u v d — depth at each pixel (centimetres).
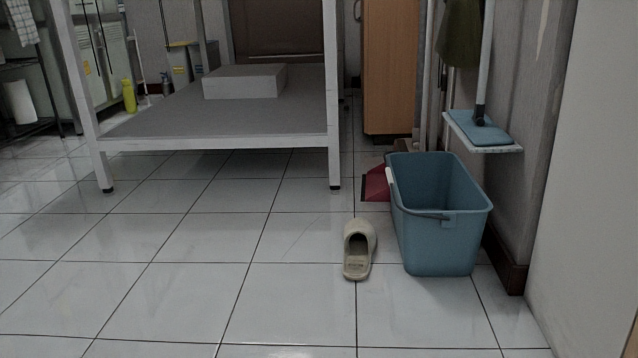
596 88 67.3
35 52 226.4
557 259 81.8
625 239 60.3
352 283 107.6
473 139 97.1
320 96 203.8
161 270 117.2
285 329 94.0
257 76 202.5
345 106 266.0
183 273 115.4
